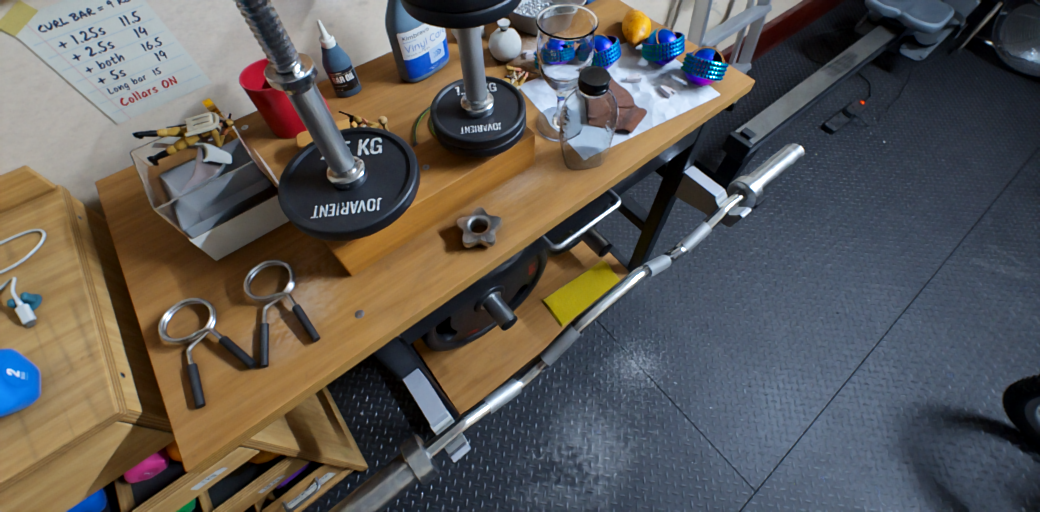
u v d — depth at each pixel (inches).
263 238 23.85
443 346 42.86
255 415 18.87
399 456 25.62
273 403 19.14
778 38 85.79
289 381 19.65
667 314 56.96
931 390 51.49
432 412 27.11
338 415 49.22
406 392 51.86
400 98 30.03
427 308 21.77
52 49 22.48
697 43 57.63
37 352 19.67
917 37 77.90
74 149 25.95
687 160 36.40
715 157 71.88
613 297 29.92
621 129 27.66
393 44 28.37
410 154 20.80
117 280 24.76
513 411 50.60
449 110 22.64
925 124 75.67
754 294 58.41
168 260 23.14
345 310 21.50
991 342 54.58
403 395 51.67
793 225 64.41
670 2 55.67
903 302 57.61
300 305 21.16
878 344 54.56
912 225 64.24
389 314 21.37
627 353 54.26
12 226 23.47
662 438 48.91
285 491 41.68
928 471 46.93
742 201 36.14
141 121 27.19
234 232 22.65
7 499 18.28
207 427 18.62
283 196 19.47
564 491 46.19
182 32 25.53
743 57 70.22
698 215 65.54
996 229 63.75
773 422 49.72
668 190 40.35
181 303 21.07
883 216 65.16
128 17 23.53
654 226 45.30
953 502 45.37
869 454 47.87
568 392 51.70
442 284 22.24
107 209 25.02
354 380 52.67
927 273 59.91
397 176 20.26
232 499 32.72
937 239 62.89
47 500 19.81
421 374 28.39
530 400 51.25
